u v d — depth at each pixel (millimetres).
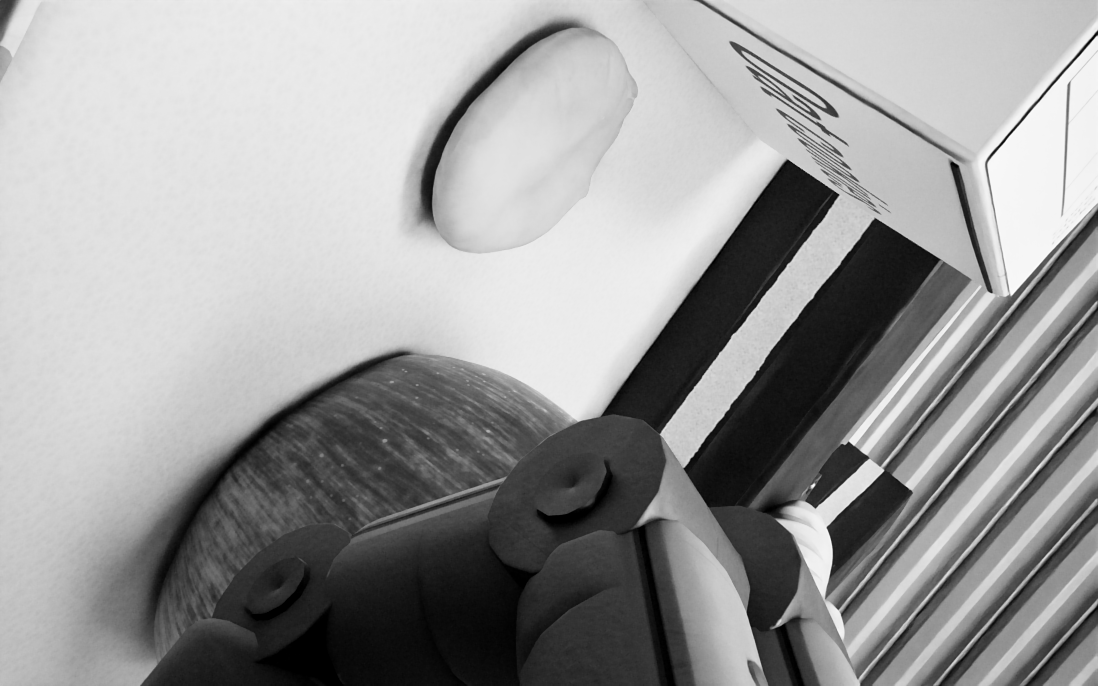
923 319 293
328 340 177
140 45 117
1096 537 1625
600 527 74
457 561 79
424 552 80
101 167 123
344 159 152
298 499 168
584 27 168
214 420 168
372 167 158
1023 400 1668
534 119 161
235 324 157
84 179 123
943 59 138
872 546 636
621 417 80
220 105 130
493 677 79
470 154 160
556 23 169
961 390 1694
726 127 240
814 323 275
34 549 156
